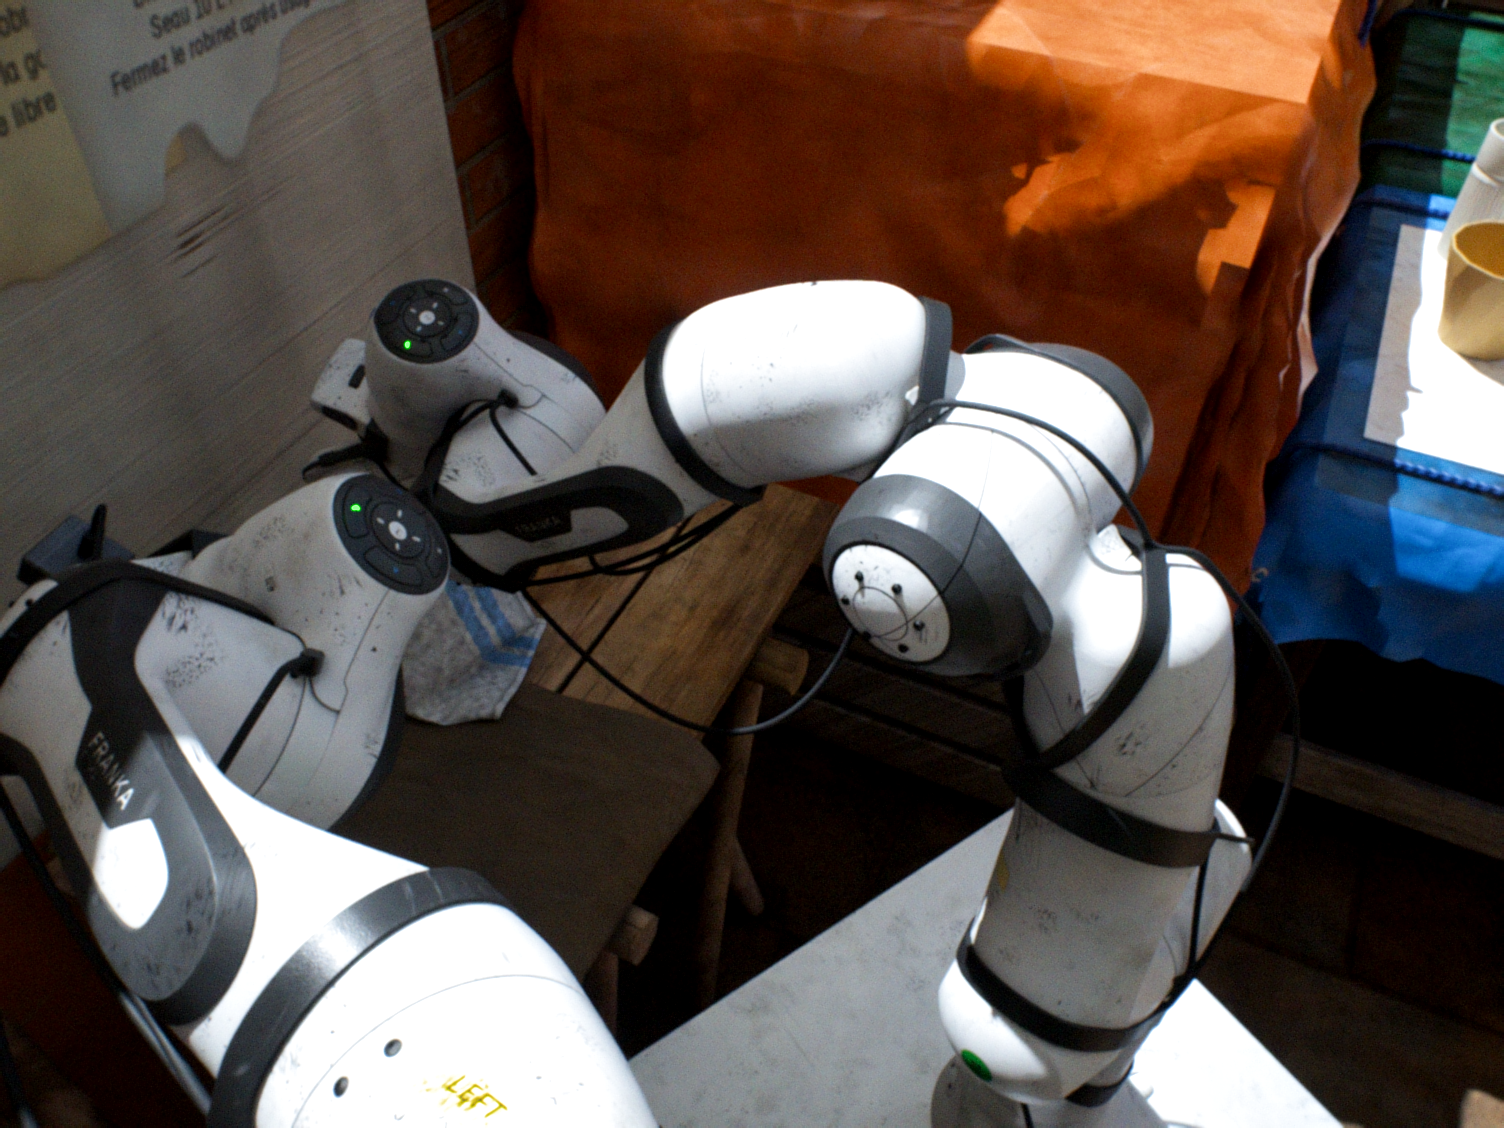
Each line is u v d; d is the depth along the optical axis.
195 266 1.089
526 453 0.840
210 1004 0.388
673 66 1.278
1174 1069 1.058
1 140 0.886
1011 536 0.569
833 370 0.610
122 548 0.698
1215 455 1.270
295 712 0.554
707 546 1.354
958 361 0.648
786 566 1.333
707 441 0.682
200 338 1.121
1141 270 1.179
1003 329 1.295
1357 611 1.391
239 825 0.418
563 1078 0.354
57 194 0.940
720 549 1.351
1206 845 0.676
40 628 0.498
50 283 0.962
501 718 1.181
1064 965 0.697
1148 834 0.640
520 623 1.202
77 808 0.445
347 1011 0.373
